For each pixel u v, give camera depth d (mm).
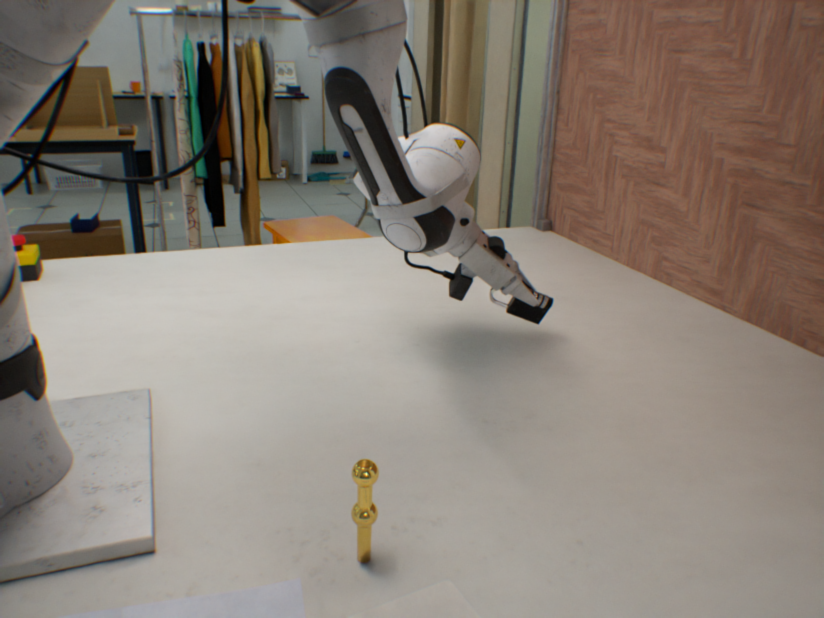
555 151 1701
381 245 1592
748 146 1148
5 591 570
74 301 1204
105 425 785
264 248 1546
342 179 6485
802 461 782
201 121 3206
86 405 827
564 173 1673
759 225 1143
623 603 574
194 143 2969
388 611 559
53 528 618
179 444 784
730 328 1159
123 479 689
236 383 928
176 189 6062
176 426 821
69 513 638
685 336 1121
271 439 799
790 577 607
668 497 712
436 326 1136
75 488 673
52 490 670
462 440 807
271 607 559
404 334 1101
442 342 1075
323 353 1025
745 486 734
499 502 698
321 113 6799
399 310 1201
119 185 6169
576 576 602
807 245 1062
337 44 718
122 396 850
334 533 647
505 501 699
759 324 1165
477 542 640
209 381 932
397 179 787
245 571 598
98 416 803
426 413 864
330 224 3142
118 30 5985
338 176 6860
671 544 644
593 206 1576
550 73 1634
